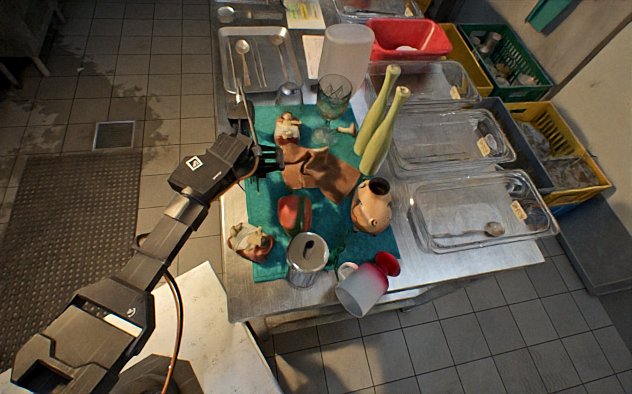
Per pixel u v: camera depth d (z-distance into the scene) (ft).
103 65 6.476
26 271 4.370
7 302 4.155
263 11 3.350
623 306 5.438
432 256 2.318
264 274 2.067
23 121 5.567
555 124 5.449
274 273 2.079
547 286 5.422
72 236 4.687
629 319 5.333
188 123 6.054
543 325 5.069
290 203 2.078
